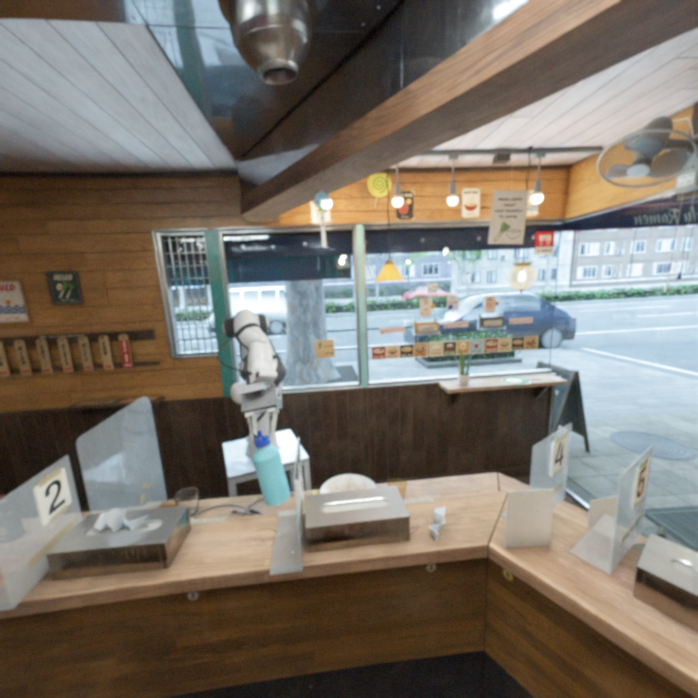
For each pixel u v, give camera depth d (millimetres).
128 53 1131
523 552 758
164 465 2624
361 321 2524
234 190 2277
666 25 656
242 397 1194
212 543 829
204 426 2587
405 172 2334
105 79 1264
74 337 2360
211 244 2325
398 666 885
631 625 600
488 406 2763
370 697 897
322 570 758
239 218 2315
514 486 1323
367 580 788
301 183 1496
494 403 2763
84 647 755
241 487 2715
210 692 847
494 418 2790
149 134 1684
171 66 1200
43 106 1429
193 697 845
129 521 783
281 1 853
